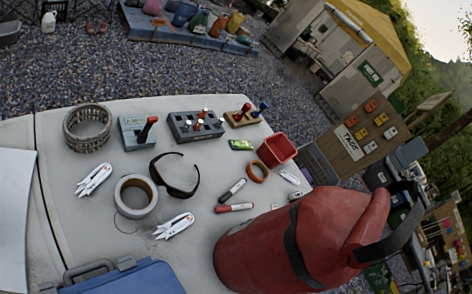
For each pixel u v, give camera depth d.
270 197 0.703
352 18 3.094
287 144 0.855
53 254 0.254
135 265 0.275
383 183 3.174
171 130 0.612
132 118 0.517
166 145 0.575
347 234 0.231
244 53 3.354
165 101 0.668
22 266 0.188
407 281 2.588
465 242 1.347
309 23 3.733
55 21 1.296
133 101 0.586
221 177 0.630
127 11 1.926
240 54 3.263
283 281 0.288
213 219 0.532
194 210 0.515
